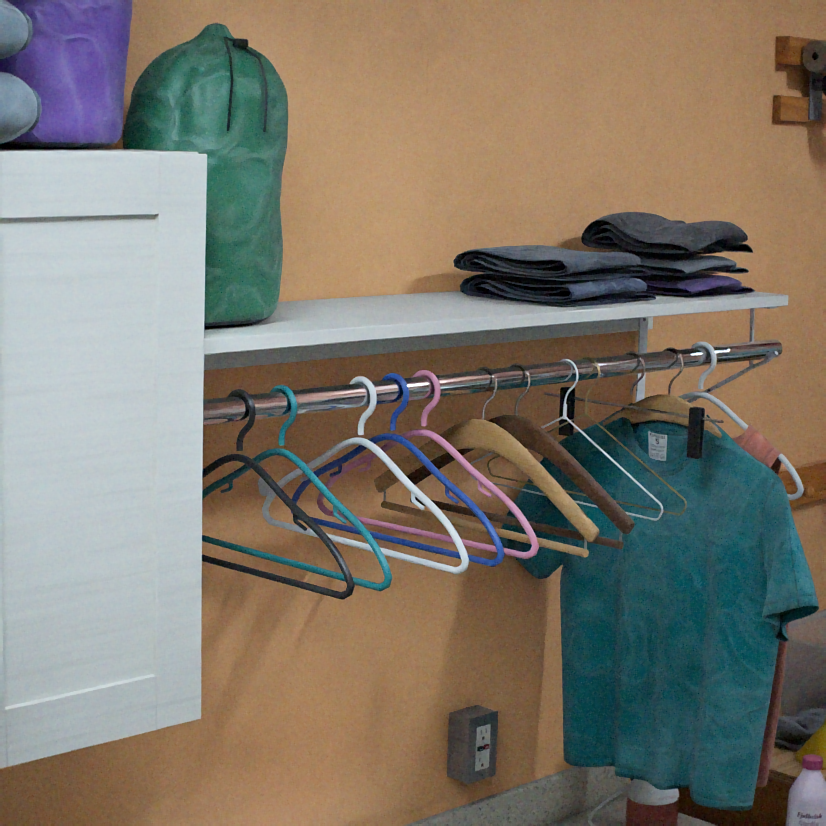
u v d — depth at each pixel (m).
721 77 3.394
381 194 2.812
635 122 3.229
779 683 2.955
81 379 2.073
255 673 2.762
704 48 3.345
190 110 2.252
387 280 2.847
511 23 2.967
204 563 2.661
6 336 1.993
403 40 2.800
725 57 3.395
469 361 3.006
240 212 2.282
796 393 3.720
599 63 3.138
